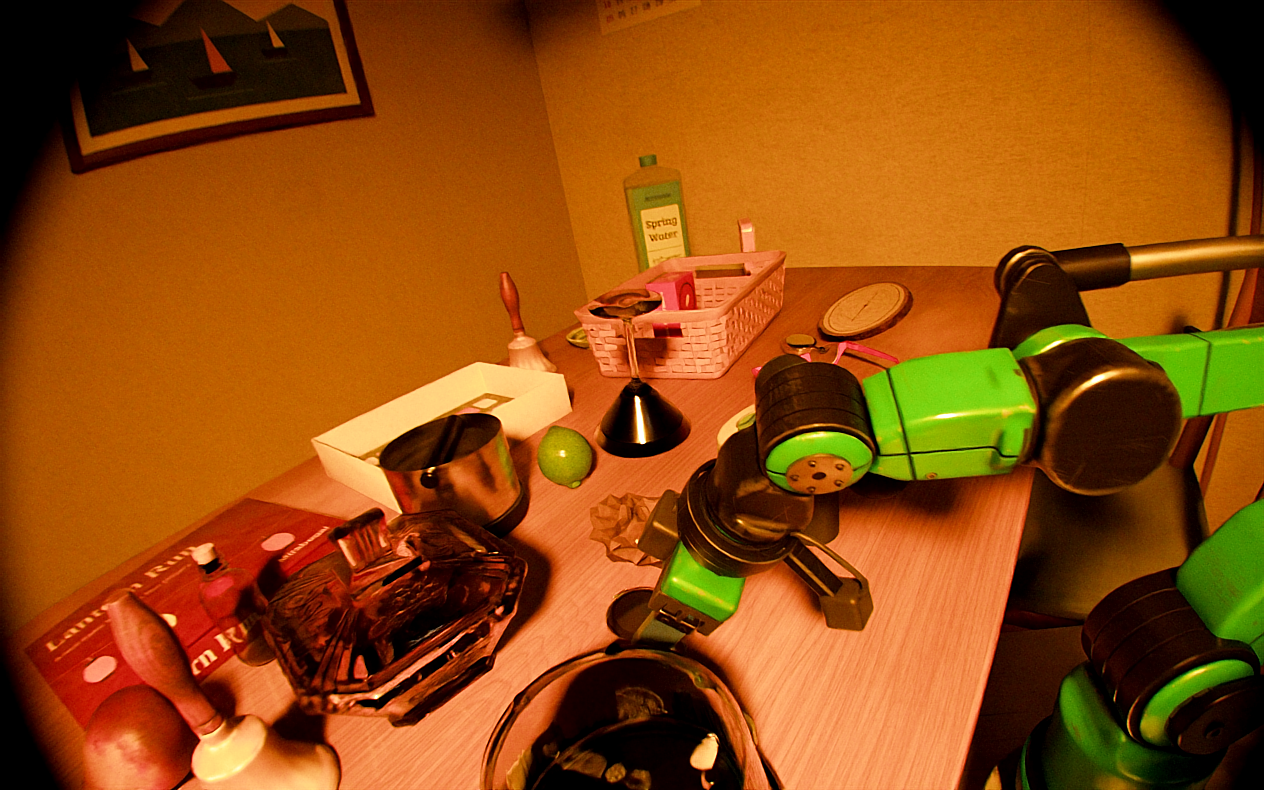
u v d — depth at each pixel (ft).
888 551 1.403
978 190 3.856
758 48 4.209
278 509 1.908
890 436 0.678
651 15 4.509
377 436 2.463
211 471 3.677
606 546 1.491
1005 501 1.484
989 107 3.576
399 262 4.570
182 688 0.875
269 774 0.960
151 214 3.162
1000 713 1.533
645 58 4.731
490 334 5.396
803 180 4.512
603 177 5.530
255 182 3.619
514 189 5.366
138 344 3.227
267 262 3.775
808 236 4.703
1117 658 0.849
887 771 0.929
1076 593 2.232
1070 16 3.061
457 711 1.192
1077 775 0.924
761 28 4.125
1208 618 0.766
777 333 2.940
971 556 1.334
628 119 5.094
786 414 0.697
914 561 1.356
